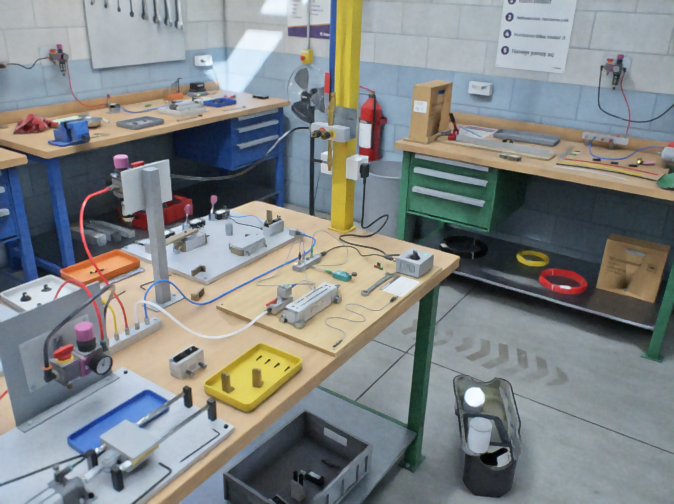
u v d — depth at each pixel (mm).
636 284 3256
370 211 4066
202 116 3908
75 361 1136
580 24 3367
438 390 2758
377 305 1645
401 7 3924
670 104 3248
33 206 3835
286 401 1289
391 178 3880
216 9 4687
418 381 2159
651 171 3014
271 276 1781
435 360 2979
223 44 4840
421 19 3875
